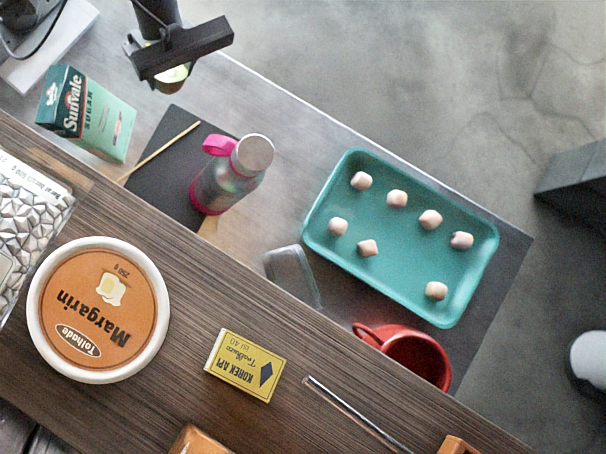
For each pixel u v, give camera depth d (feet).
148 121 3.237
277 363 1.519
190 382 1.560
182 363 1.570
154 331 1.392
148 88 3.273
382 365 1.563
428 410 1.540
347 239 3.089
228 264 1.619
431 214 3.033
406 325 3.013
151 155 3.176
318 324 1.585
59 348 1.386
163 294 1.404
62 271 1.420
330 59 6.145
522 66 6.105
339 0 6.271
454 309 2.988
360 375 1.559
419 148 5.951
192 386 1.558
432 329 3.008
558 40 6.155
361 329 2.805
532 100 6.034
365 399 1.547
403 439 1.527
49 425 1.544
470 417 1.536
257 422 1.539
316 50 6.166
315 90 6.082
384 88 6.077
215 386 1.558
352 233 3.095
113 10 3.366
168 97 3.262
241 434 1.534
